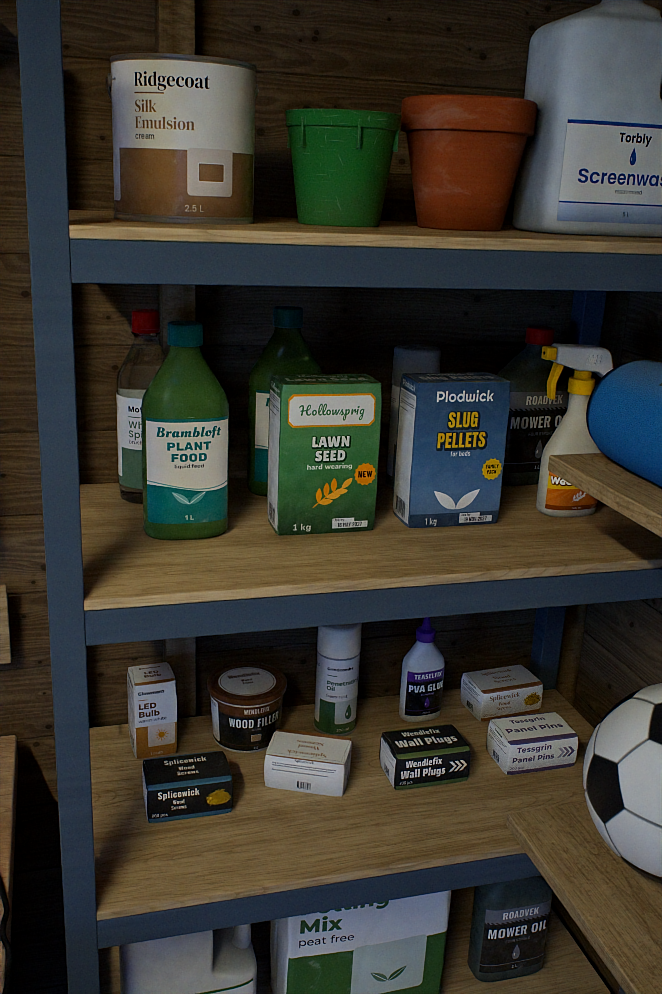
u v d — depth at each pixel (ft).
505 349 4.882
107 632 3.203
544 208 3.651
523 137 3.572
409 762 4.295
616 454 3.110
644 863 3.265
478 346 4.837
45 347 2.869
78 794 3.360
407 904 4.452
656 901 3.383
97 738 4.628
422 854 3.921
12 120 3.962
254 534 3.808
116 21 3.953
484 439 3.910
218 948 4.404
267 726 4.548
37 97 2.660
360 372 4.709
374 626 5.175
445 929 4.576
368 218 3.534
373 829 4.060
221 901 3.672
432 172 3.579
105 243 2.825
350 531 3.874
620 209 3.645
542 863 3.560
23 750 4.843
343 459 3.768
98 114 4.042
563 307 4.897
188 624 3.274
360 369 4.705
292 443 3.690
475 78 4.421
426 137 3.541
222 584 3.322
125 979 4.197
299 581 3.376
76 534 3.071
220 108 3.137
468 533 3.924
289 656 5.091
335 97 4.280
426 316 4.713
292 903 3.762
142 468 3.665
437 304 4.709
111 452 4.498
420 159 3.603
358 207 3.491
